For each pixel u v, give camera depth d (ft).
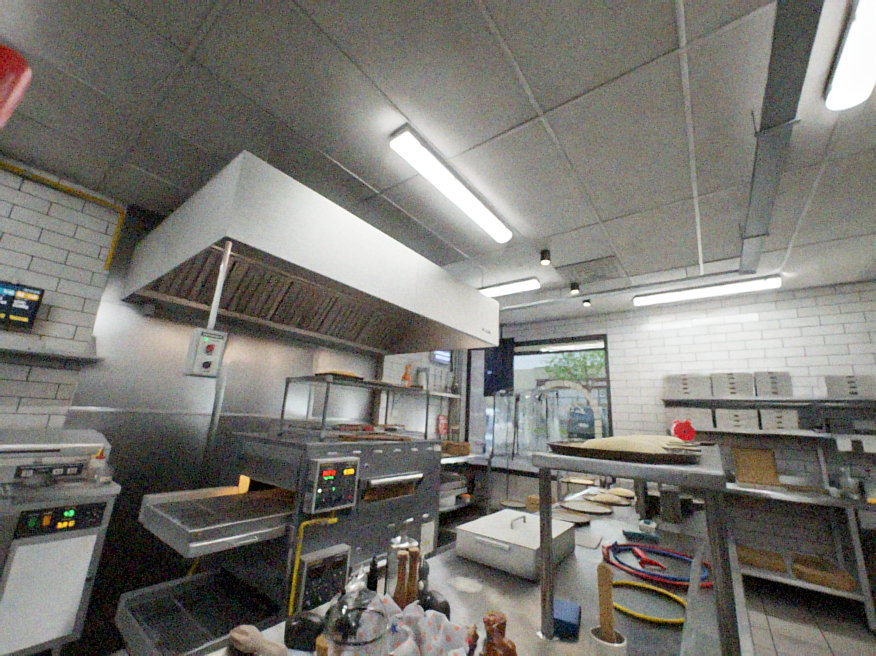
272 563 6.430
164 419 9.363
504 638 2.365
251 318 10.393
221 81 5.621
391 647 2.173
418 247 10.785
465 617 2.811
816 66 4.931
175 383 9.636
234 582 7.449
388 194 8.284
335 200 8.634
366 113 6.092
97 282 8.587
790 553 11.067
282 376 12.076
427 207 8.713
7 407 7.299
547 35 4.717
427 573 2.950
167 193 8.720
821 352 11.625
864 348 11.077
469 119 6.103
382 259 7.819
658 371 14.277
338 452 7.174
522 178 7.502
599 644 2.030
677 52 4.823
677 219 8.655
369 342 13.944
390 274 7.975
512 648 2.308
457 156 6.944
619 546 4.705
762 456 11.231
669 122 5.948
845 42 4.490
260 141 6.859
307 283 10.962
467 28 4.688
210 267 9.145
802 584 9.237
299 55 5.162
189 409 9.833
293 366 12.434
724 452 12.527
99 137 6.985
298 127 6.472
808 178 7.051
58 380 7.909
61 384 7.940
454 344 12.866
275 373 11.891
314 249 6.439
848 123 5.784
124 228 9.101
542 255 10.471
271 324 10.857
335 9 4.551
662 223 8.854
